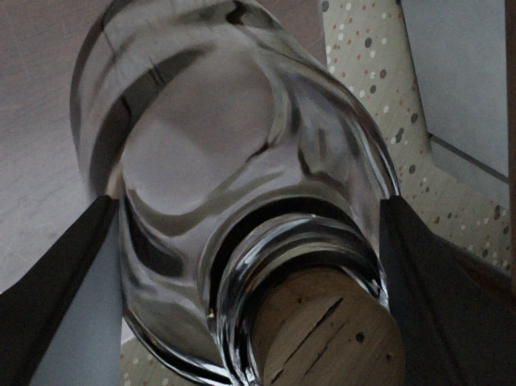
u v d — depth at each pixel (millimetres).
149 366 1480
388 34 1527
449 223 1707
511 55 708
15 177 756
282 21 834
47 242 784
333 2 1460
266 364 123
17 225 767
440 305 120
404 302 129
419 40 1506
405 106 1585
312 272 129
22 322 116
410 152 1617
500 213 1763
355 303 124
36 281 126
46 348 112
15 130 745
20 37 727
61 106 758
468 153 1540
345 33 1487
